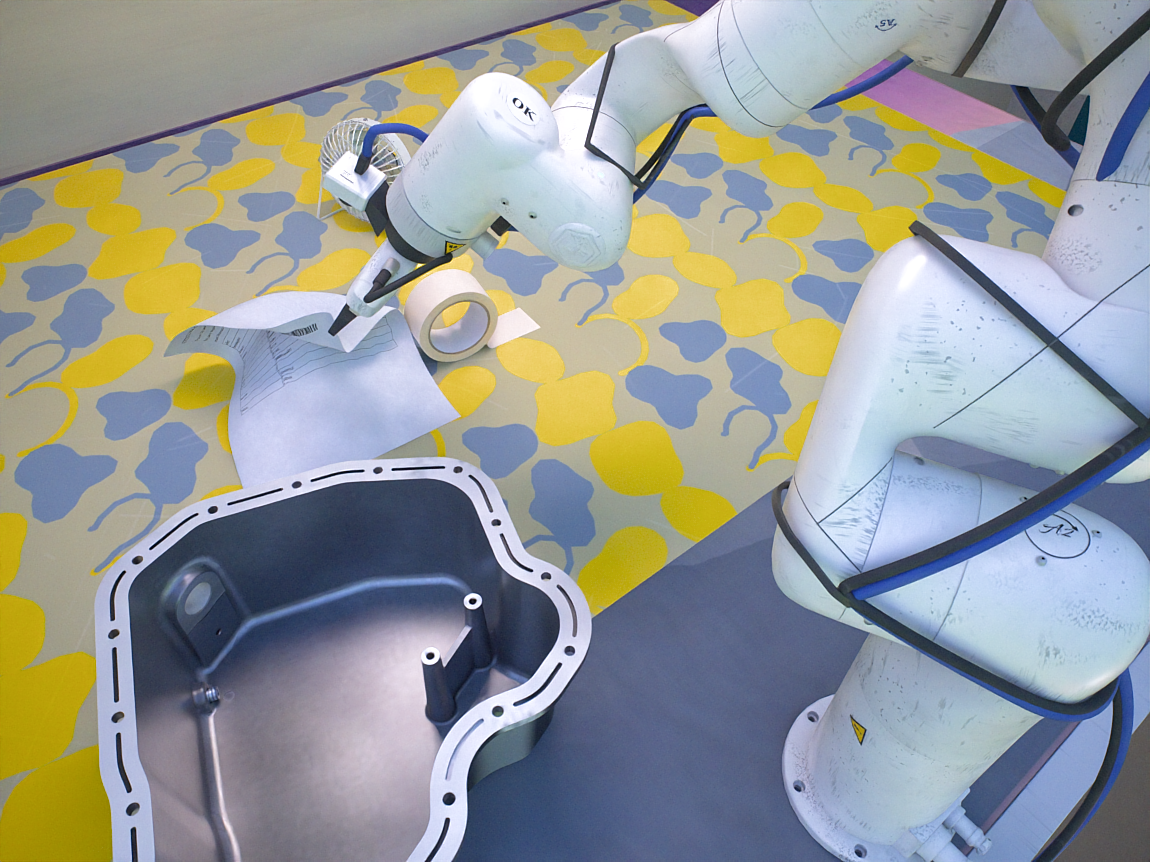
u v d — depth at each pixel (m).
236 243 1.047
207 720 0.630
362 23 1.427
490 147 0.551
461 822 0.470
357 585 0.710
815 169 1.202
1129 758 1.559
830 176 1.190
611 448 0.833
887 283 0.388
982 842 0.563
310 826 0.583
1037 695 0.396
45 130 1.237
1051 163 1.232
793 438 0.848
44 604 0.700
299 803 0.593
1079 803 1.501
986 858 0.589
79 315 0.948
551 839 0.587
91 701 0.645
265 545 0.641
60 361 0.896
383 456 0.818
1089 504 0.802
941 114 1.326
